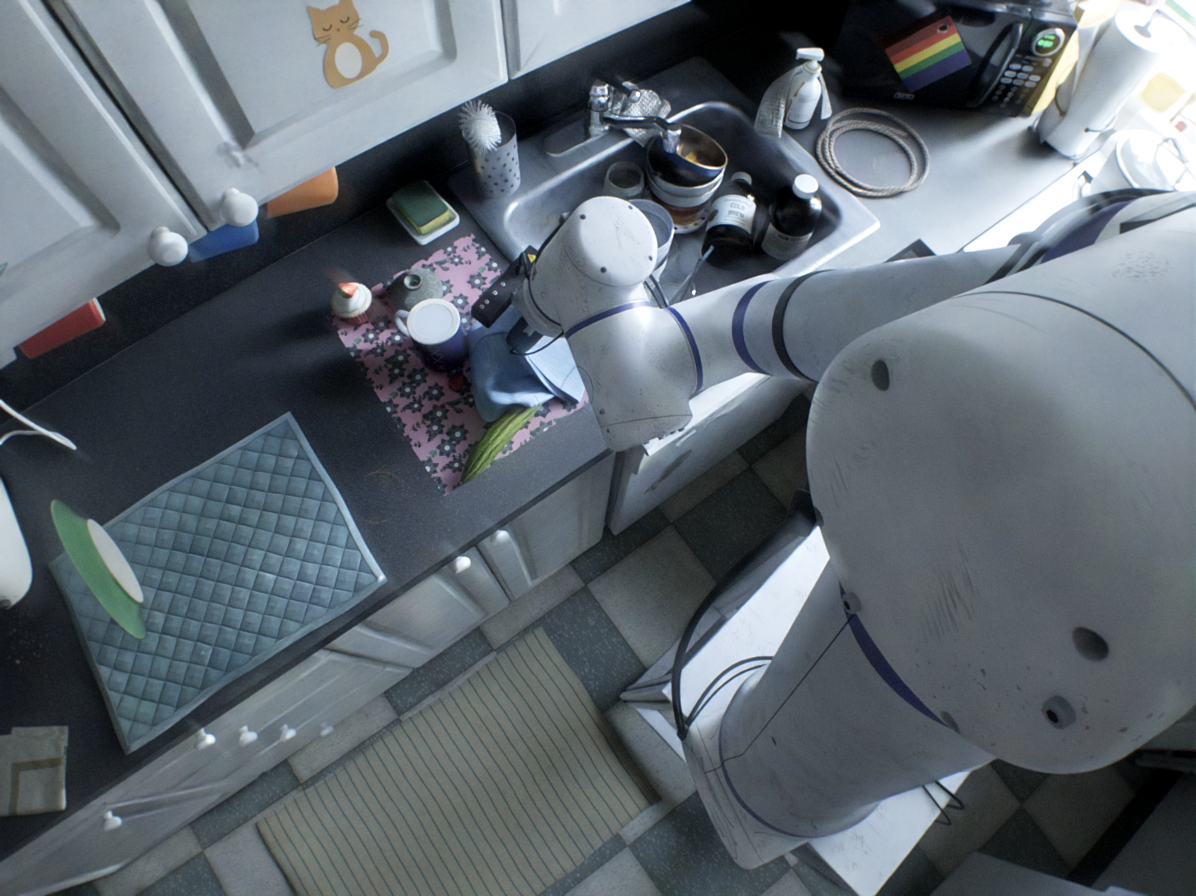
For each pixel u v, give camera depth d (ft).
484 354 3.463
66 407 3.534
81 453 3.442
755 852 2.047
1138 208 0.899
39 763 2.874
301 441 3.486
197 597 3.189
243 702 3.387
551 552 5.124
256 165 2.150
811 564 3.227
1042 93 4.369
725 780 2.025
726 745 1.948
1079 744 0.473
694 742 2.219
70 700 2.997
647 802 5.585
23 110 1.553
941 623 0.604
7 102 1.523
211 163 2.039
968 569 0.538
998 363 0.469
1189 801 5.042
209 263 3.595
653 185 4.296
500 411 3.475
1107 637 0.418
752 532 6.484
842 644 0.957
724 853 5.475
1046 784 5.695
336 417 3.559
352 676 4.403
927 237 4.111
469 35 2.250
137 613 2.629
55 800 2.807
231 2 1.684
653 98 4.234
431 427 3.551
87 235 1.975
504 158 3.802
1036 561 0.457
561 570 6.303
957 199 4.238
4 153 1.601
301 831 5.407
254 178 2.185
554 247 2.297
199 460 3.450
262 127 2.053
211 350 3.681
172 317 3.721
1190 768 5.050
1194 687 0.433
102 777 2.884
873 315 1.494
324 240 3.962
